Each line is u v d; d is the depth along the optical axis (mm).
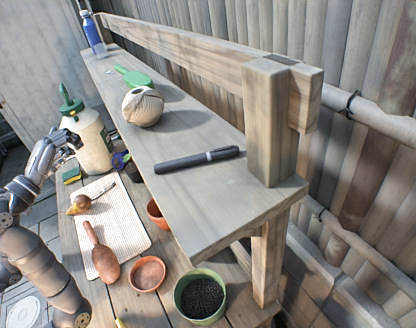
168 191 306
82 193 1029
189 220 268
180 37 366
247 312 598
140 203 943
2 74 1695
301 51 446
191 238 251
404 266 429
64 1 1656
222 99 821
